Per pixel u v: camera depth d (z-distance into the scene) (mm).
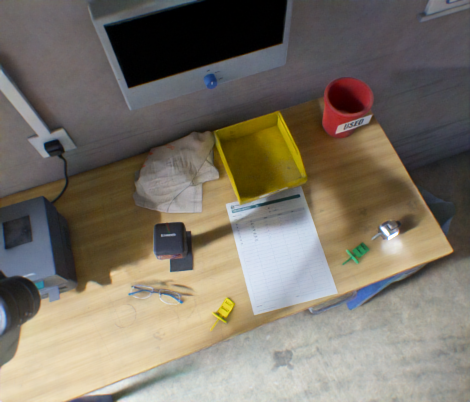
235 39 871
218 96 1091
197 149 1156
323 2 933
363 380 1799
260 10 827
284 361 1830
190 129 1176
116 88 938
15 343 635
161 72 878
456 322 1892
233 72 960
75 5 731
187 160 1148
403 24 1102
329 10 961
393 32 1117
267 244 1079
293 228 1095
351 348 1850
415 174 2187
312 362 1828
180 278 1045
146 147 1177
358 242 1080
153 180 1128
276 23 872
